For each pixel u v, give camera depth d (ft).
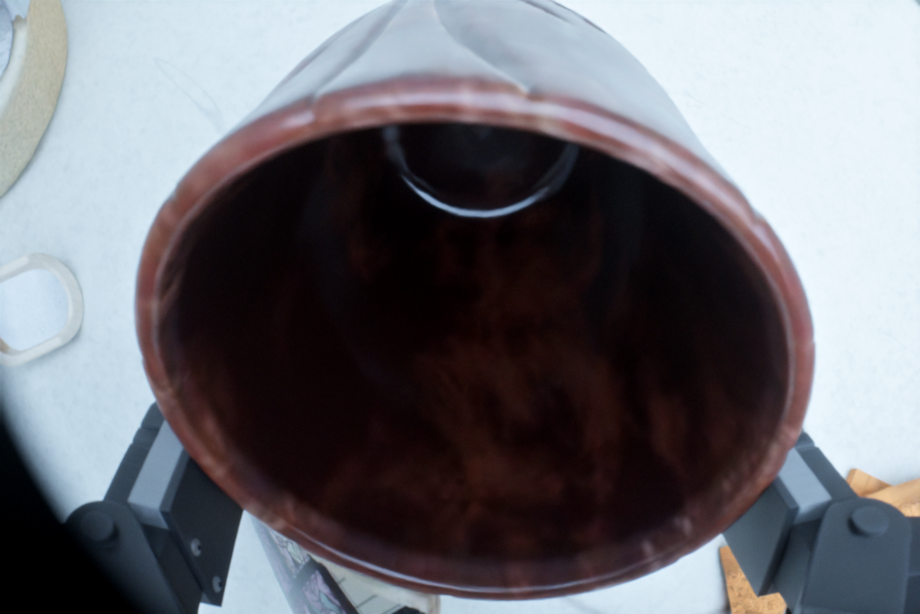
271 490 0.226
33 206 0.385
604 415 0.356
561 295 0.482
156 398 0.181
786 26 0.871
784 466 0.270
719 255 0.273
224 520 0.212
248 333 0.263
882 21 0.967
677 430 0.310
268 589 0.347
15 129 0.354
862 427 0.641
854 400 0.653
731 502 0.261
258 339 0.271
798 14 0.892
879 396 0.668
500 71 0.193
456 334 0.444
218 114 0.519
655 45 0.766
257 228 0.290
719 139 0.741
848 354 0.678
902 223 0.796
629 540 0.277
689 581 0.495
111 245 0.417
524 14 0.296
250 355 0.257
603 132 0.188
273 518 0.216
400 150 0.530
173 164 0.478
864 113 0.857
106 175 0.439
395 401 0.353
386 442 0.316
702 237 0.310
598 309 0.447
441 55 0.203
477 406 0.381
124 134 0.463
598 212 0.523
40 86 0.387
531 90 0.187
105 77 0.472
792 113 0.803
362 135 0.499
